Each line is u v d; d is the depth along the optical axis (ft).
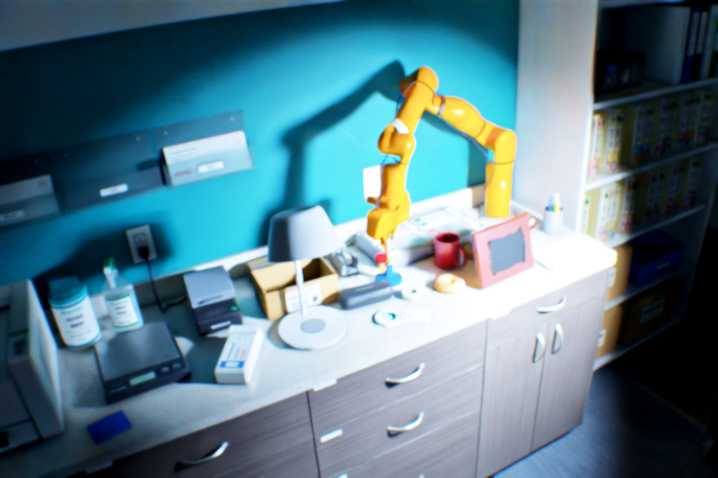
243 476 4.746
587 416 7.738
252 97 5.499
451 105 6.091
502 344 5.698
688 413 7.561
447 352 5.341
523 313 5.667
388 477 5.683
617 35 7.428
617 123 6.549
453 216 6.728
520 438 6.598
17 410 3.846
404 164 5.188
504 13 6.487
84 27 4.502
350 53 5.797
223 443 4.500
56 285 4.943
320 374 4.619
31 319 4.221
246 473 4.748
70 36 4.478
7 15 4.198
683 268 8.490
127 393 4.417
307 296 5.416
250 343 4.806
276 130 5.747
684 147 7.389
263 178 5.882
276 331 5.194
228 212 5.842
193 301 5.147
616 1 5.716
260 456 4.746
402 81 5.877
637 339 8.653
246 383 4.546
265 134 5.708
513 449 6.623
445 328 5.099
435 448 5.860
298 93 5.704
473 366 5.612
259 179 5.865
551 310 5.726
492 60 6.663
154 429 4.145
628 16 7.057
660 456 6.958
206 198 5.672
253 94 5.492
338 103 5.953
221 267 5.460
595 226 7.174
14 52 4.382
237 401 4.385
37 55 4.473
